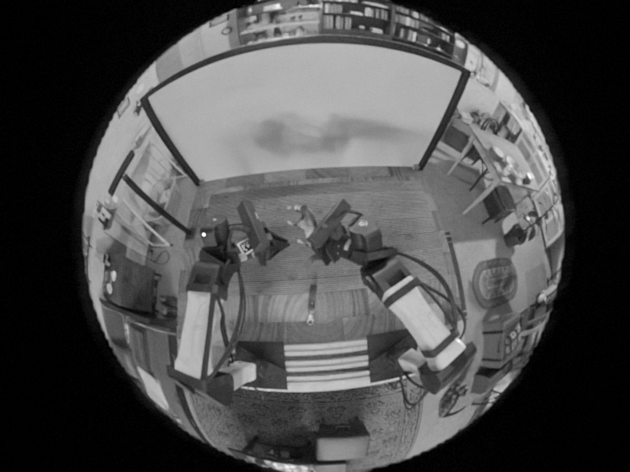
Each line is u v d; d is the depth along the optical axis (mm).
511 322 1056
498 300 1465
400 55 448
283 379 589
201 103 556
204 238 362
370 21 1377
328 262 525
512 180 1163
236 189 963
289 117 705
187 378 207
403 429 1018
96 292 675
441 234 864
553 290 810
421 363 349
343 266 807
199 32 974
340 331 706
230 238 350
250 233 384
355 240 387
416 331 297
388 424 1069
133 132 1208
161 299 1469
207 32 1120
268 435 1016
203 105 567
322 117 720
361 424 954
